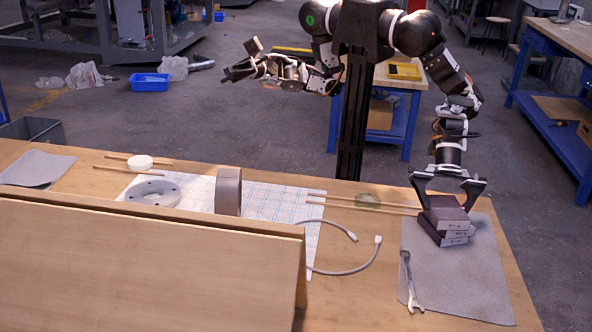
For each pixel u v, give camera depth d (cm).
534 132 368.1
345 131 139.6
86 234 53.8
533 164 316.4
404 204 112.9
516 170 306.9
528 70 536.6
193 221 55.0
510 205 266.9
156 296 52.6
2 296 54.6
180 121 348.9
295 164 297.4
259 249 51.6
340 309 81.4
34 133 294.8
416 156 317.5
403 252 95.9
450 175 101.0
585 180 263.1
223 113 367.7
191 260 52.3
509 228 245.9
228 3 782.9
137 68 460.9
